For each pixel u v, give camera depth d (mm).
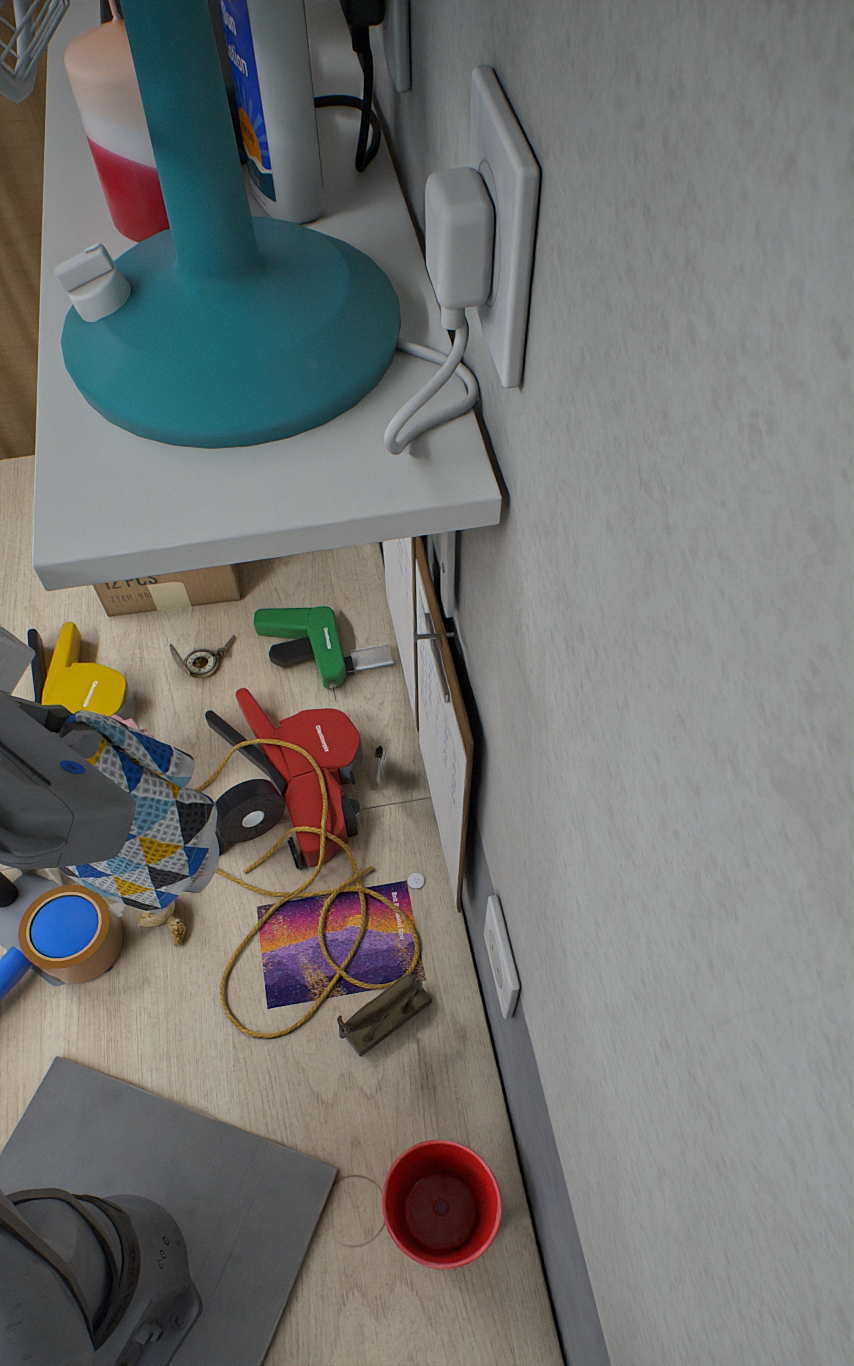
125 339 448
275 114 492
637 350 253
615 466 286
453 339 508
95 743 522
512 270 335
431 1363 782
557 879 480
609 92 242
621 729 327
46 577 426
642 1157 402
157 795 577
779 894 224
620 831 350
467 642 646
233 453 451
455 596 665
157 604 1188
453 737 703
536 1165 760
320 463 446
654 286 235
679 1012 316
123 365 447
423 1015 929
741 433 203
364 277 478
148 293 457
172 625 1188
